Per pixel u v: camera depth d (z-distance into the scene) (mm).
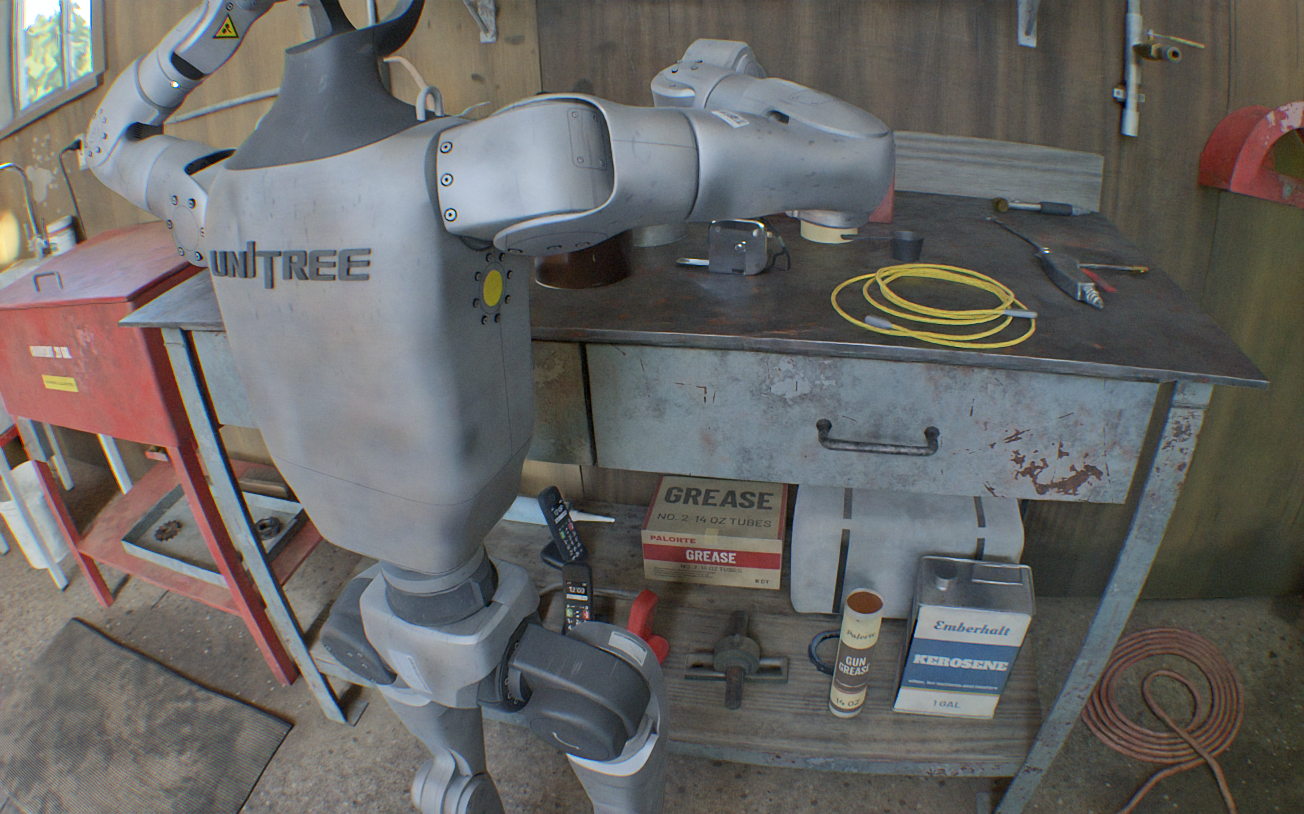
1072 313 692
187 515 1546
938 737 1008
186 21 414
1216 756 1051
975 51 1029
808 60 1100
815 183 404
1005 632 934
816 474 778
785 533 1474
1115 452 690
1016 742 976
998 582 962
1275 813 876
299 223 357
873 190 425
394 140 348
